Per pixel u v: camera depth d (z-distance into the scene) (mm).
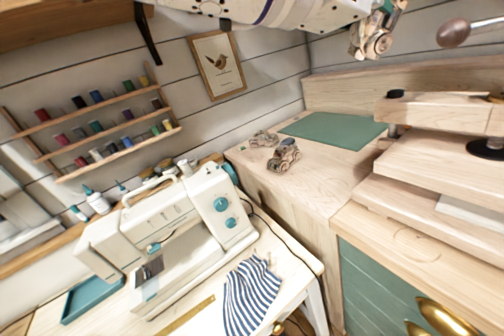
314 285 513
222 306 439
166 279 462
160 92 671
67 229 621
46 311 545
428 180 262
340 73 840
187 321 431
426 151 306
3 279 504
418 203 322
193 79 735
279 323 420
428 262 268
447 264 257
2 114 459
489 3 441
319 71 1024
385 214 347
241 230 552
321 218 415
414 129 376
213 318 423
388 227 337
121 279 566
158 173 764
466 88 509
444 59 572
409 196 340
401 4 247
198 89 757
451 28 169
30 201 546
